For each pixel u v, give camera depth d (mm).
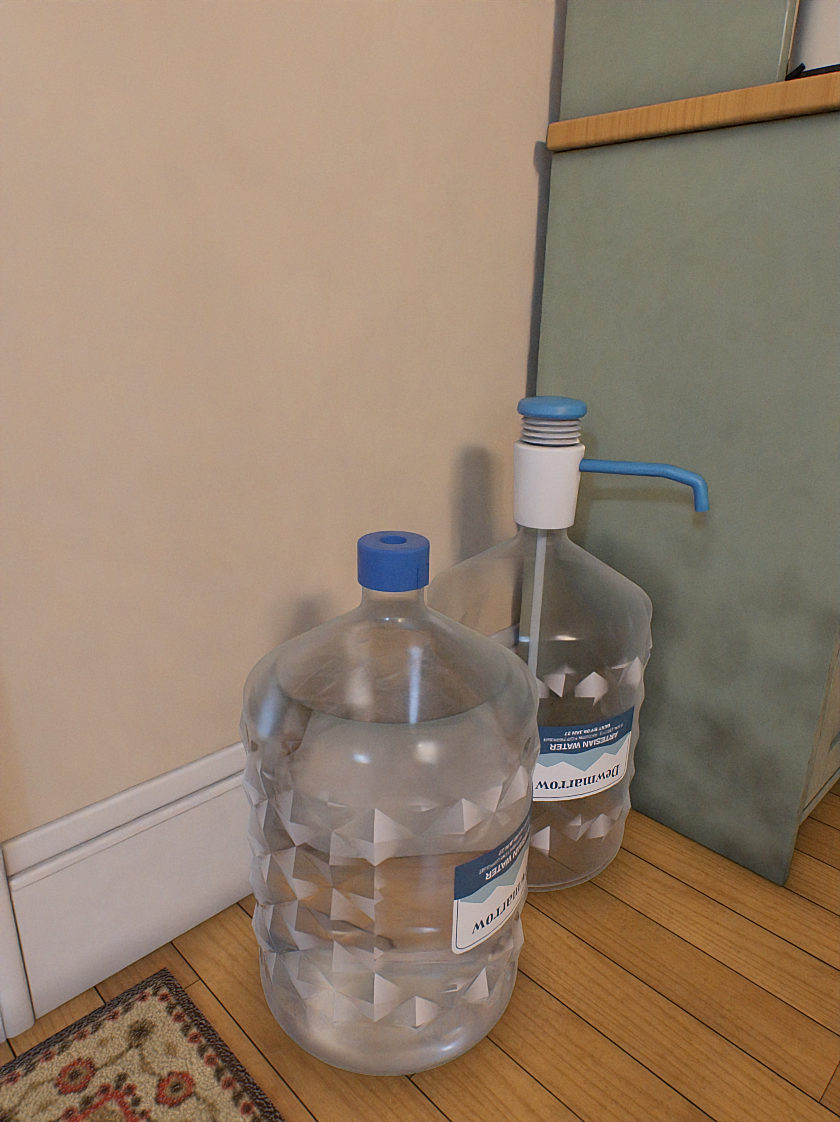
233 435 739
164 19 603
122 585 696
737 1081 680
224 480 744
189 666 768
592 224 907
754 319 797
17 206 563
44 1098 646
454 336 922
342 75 727
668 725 981
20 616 637
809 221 741
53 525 638
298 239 737
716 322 827
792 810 883
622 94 857
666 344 873
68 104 570
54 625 660
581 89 891
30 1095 648
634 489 943
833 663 824
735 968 799
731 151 778
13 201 560
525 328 1013
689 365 859
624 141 857
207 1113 638
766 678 872
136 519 690
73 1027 710
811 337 762
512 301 981
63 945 723
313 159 727
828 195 724
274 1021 728
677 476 787
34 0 538
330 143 736
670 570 931
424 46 786
